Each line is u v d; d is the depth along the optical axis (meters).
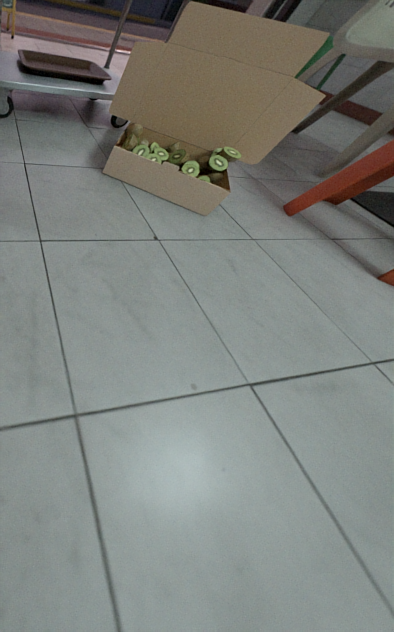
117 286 0.494
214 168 0.743
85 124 1.050
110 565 0.252
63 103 1.179
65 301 0.451
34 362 0.372
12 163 0.741
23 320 0.414
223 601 0.248
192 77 0.720
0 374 0.354
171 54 0.712
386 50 0.905
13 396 0.338
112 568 0.251
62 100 1.206
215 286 0.537
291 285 0.579
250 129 0.729
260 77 0.654
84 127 1.021
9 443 0.304
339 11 2.214
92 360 0.388
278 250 0.664
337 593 0.264
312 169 1.123
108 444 0.319
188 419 0.354
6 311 0.420
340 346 0.483
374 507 0.320
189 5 0.634
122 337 0.422
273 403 0.388
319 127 1.700
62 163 0.790
